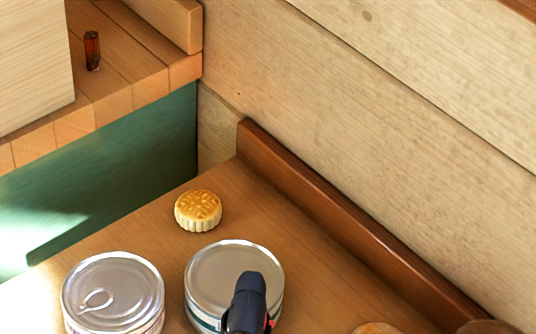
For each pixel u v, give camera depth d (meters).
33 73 0.804
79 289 0.772
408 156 0.756
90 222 0.983
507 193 0.686
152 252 0.848
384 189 0.802
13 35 0.764
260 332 0.665
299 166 0.874
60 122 0.847
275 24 0.816
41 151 0.853
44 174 0.890
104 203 0.980
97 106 0.868
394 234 0.820
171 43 0.931
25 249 0.937
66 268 0.830
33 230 0.928
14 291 0.809
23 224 0.912
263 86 0.876
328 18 0.756
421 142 0.735
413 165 0.756
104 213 0.990
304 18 0.783
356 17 0.728
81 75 0.888
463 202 0.729
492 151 0.680
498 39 0.625
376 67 0.740
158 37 0.937
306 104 0.835
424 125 0.723
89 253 0.843
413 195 0.774
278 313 0.795
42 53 0.798
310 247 0.863
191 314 0.785
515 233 0.698
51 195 0.915
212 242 0.861
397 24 0.696
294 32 0.800
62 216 0.945
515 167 0.669
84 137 0.897
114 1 0.976
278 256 0.853
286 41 0.815
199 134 1.020
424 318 0.813
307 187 0.866
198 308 0.768
